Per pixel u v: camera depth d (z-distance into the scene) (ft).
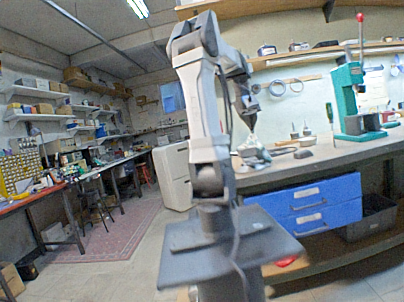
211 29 1.365
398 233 3.119
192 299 3.030
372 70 4.053
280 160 2.685
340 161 2.226
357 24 3.966
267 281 3.366
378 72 4.046
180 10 3.438
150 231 7.888
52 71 9.623
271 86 4.075
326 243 3.654
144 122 19.527
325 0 3.653
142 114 19.462
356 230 3.360
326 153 2.474
